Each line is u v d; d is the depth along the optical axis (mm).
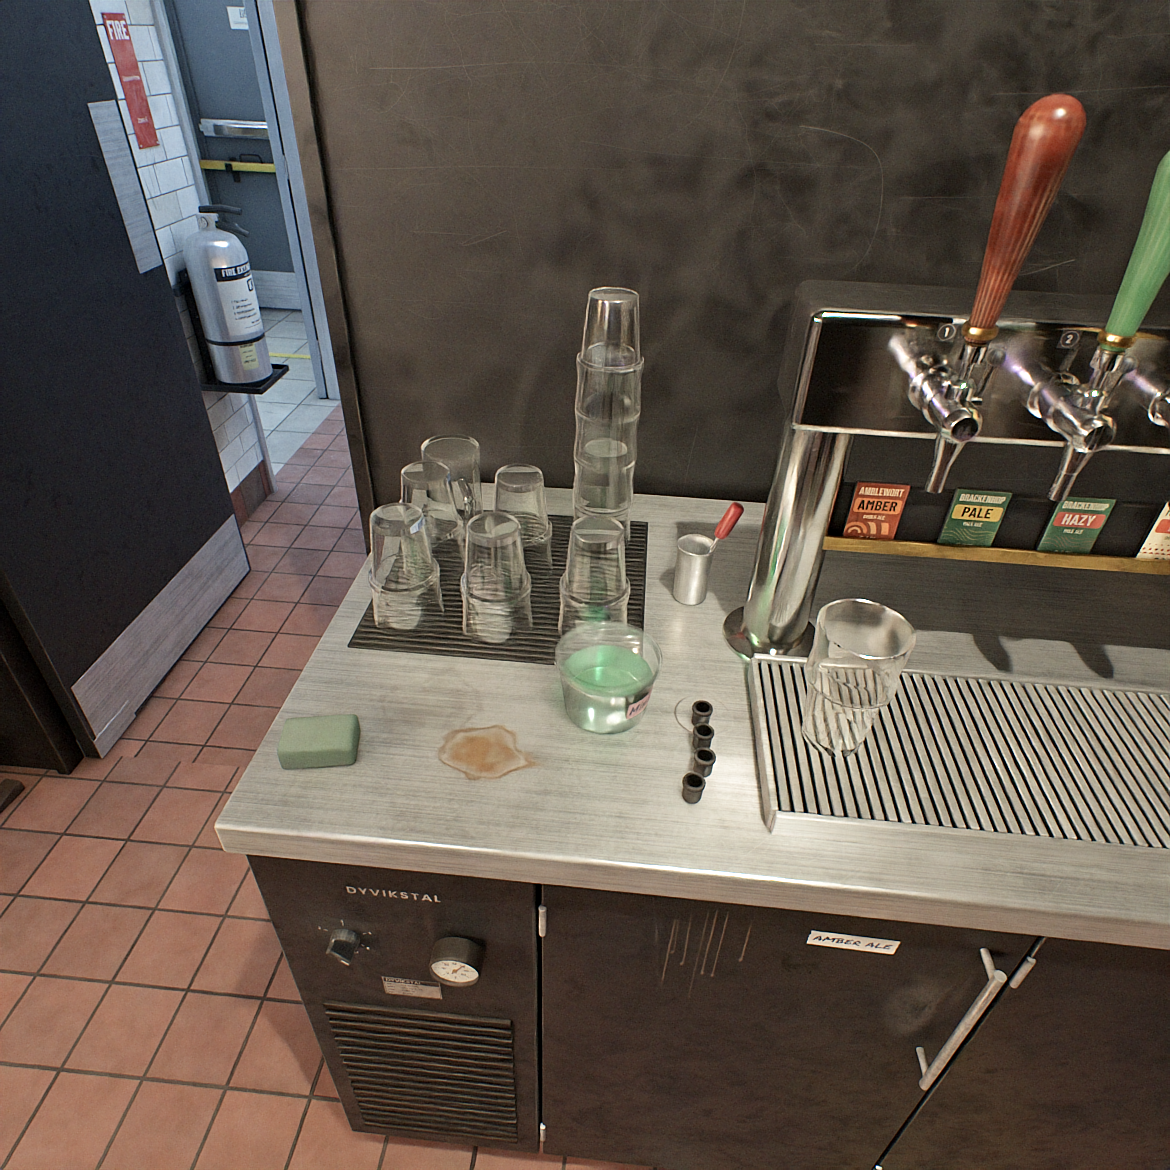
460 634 946
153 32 2129
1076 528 816
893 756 787
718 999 864
